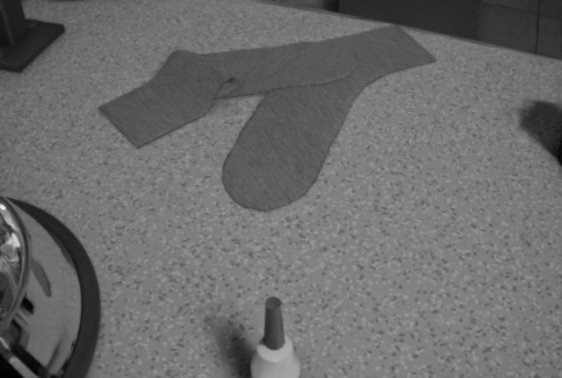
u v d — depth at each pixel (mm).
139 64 571
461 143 493
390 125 508
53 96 541
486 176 468
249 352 369
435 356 365
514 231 431
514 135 500
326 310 389
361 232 432
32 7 654
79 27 620
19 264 375
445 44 591
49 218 430
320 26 611
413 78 552
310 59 562
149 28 614
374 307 390
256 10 634
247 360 365
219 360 365
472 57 577
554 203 449
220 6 641
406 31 606
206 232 433
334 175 469
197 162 480
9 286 393
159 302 393
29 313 334
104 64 572
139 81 552
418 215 442
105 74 561
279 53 572
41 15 641
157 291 399
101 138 501
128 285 402
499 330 376
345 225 436
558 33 2120
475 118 515
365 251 420
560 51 2040
